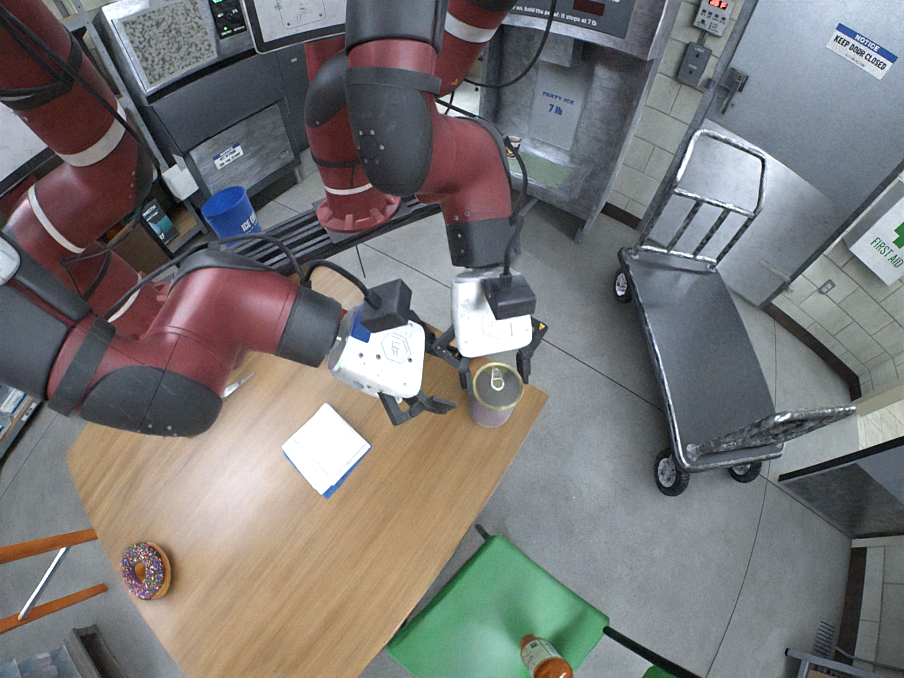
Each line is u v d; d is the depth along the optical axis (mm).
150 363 162
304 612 358
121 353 145
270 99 1461
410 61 181
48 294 104
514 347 415
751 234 1389
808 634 699
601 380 1379
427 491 462
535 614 581
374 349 351
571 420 1284
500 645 545
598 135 1347
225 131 1367
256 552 395
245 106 1370
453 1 307
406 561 409
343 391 537
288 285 296
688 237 1696
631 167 1641
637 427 1270
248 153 1586
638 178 1666
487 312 391
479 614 582
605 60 1029
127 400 146
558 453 1215
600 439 1244
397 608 374
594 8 663
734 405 1014
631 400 1333
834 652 615
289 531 417
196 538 390
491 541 674
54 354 105
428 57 186
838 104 631
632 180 1701
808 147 857
